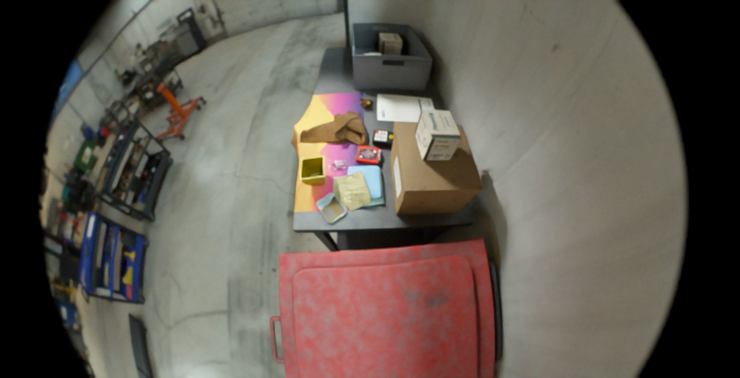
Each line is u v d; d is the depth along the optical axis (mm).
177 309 1167
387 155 818
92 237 540
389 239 1267
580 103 221
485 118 648
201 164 1788
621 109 111
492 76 539
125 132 953
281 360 437
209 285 1301
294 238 1488
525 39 316
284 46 2855
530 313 395
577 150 264
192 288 1272
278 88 2243
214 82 2523
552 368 229
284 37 3088
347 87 1006
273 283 1347
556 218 349
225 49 3242
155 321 1059
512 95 464
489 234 678
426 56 856
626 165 130
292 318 486
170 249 1396
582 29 115
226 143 1888
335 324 463
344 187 745
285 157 1783
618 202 158
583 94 203
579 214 272
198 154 1850
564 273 301
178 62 3666
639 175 98
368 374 405
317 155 817
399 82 955
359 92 986
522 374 329
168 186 1687
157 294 1188
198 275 1325
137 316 1017
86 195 1027
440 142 487
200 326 1141
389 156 816
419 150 578
